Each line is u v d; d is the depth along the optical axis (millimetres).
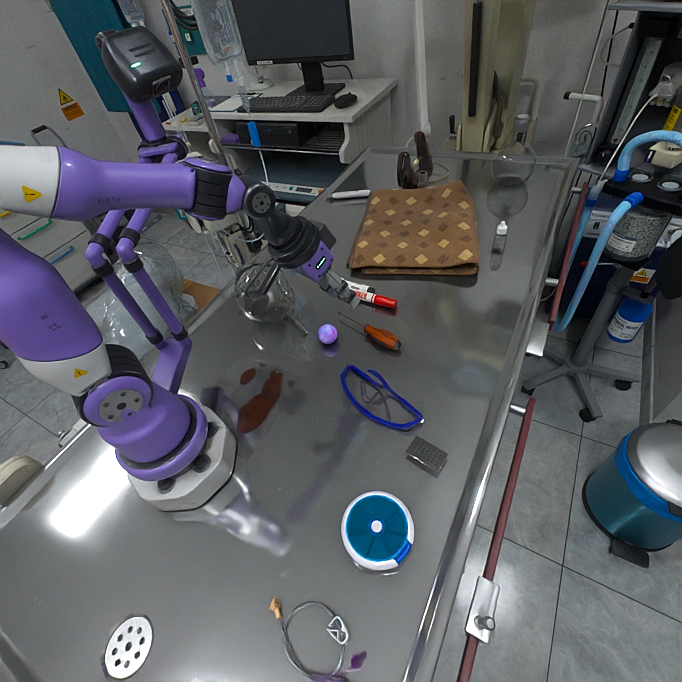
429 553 447
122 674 421
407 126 1813
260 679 395
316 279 486
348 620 416
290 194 1721
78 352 348
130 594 470
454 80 1585
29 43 2358
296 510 505
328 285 571
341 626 413
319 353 686
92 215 315
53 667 431
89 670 425
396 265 788
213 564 477
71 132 2670
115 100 2324
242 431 599
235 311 801
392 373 631
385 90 1587
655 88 909
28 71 2389
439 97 1657
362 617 416
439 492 491
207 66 2115
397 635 401
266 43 1576
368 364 652
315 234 456
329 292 579
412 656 387
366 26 1603
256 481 542
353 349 680
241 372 684
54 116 2562
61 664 432
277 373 670
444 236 805
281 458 560
